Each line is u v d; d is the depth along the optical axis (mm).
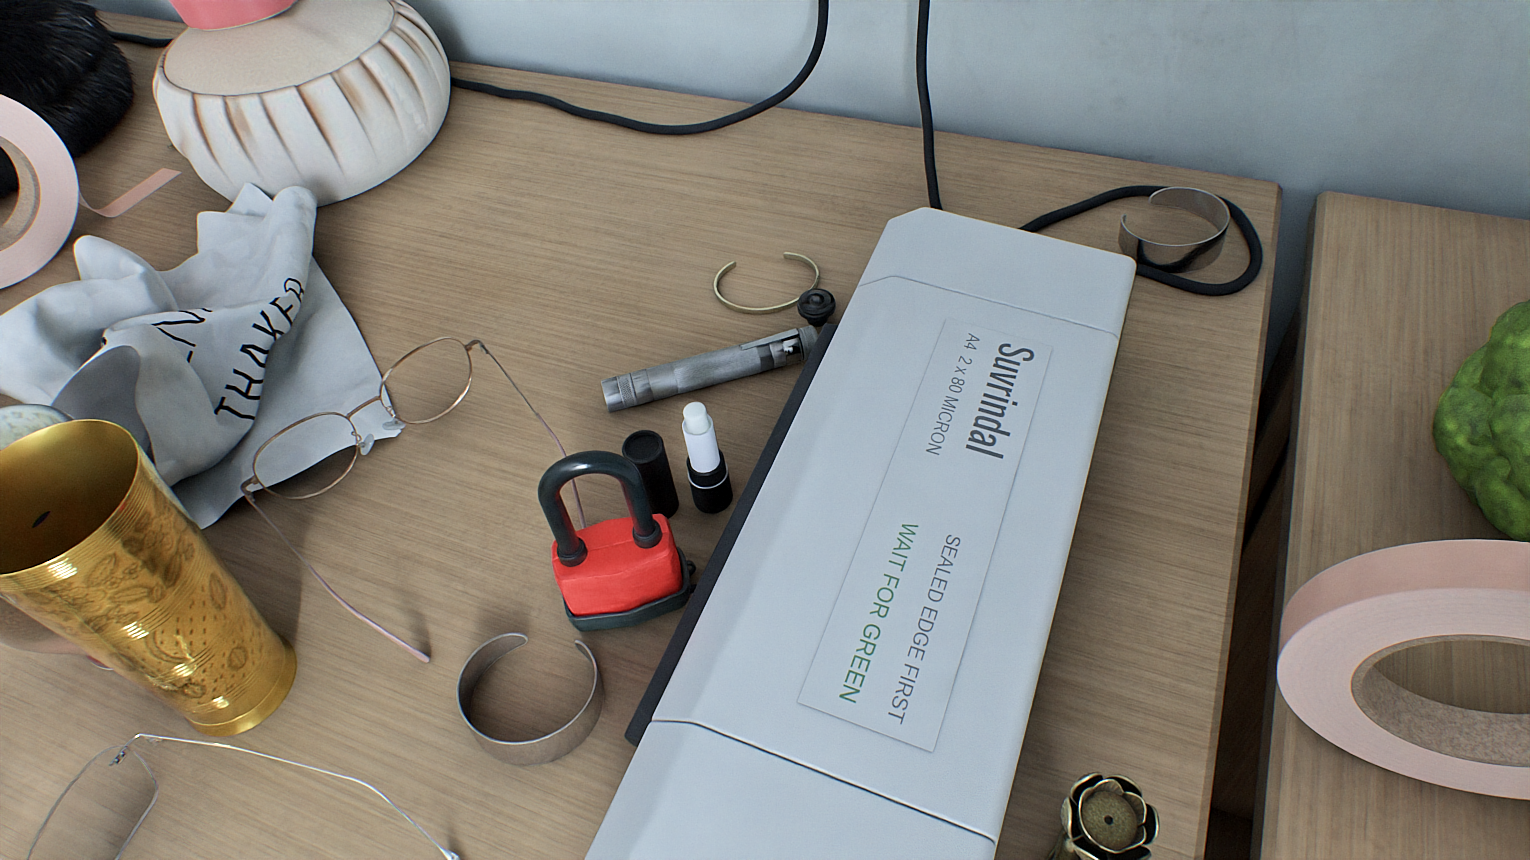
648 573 442
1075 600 456
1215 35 599
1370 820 384
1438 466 483
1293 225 669
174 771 445
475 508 523
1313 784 395
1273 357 753
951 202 644
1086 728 418
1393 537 461
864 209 648
